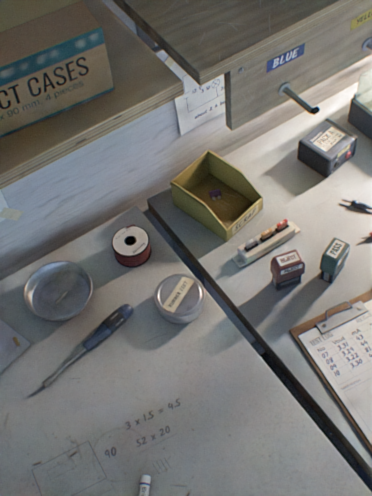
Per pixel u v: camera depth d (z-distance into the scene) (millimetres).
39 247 1206
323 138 1232
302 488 950
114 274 1163
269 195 1230
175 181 1193
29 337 1110
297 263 1074
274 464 971
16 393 1059
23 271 1180
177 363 1066
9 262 1189
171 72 804
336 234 1174
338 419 999
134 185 1236
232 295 1124
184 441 998
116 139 1133
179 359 1069
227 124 917
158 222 1350
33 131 769
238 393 1032
